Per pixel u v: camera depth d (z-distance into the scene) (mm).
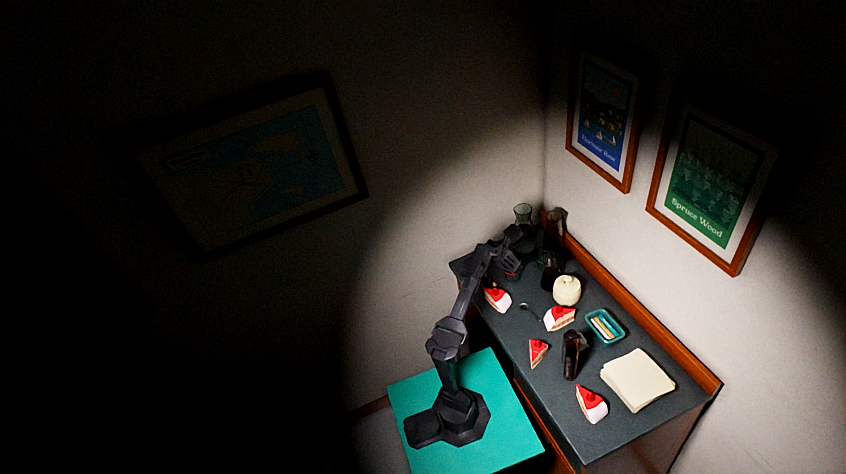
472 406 1566
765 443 1347
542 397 1529
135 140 1251
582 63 1417
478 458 1525
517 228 1486
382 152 1583
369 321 2102
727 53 982
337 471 2260
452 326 1351
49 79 1104
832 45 799
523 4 1451
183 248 1515
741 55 956
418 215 1823
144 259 1485
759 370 1255
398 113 1516
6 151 1160
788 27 852
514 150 1809
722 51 991
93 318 1533
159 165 1314
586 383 1537
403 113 1523
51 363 1589
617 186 1477
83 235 1357
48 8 1025
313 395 2211
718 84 1031
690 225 1265
